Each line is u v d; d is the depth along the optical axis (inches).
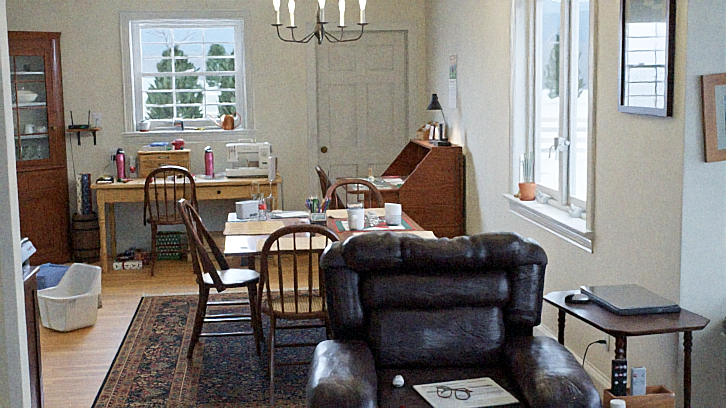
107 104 345.76
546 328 220.60
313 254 351.82
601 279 185.55
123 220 351.83
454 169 295.38
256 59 349.85
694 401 154.74
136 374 213.12
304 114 354.50
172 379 209.20
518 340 148.40
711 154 148.45
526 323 152.47
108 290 298.04
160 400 195.69
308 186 358.18
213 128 354.30
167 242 344.97
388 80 359.80
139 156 336.89
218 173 346.11
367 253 150.03
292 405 191.48
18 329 149.96
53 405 194.38
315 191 358.26
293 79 352.36
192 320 259.11
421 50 356.47
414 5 353.99
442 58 326.85
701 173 149.81
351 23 351.67
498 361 150.93
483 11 269.48
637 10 163.00
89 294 251.00
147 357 225.86
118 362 222.24
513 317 152.21
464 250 149.72
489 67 264.86
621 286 161.01
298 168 356.86
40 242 334.73
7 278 148.73
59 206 339.62
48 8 339.08
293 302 202.29
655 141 159.13
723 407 155.32
